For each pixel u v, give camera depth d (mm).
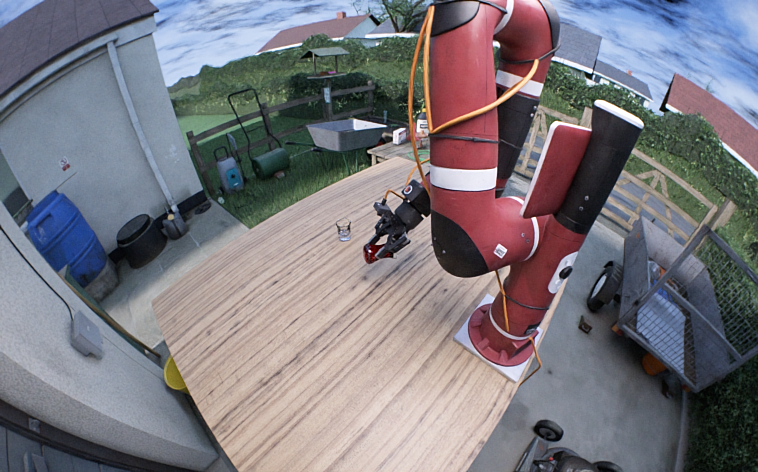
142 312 1740
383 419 593
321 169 3095
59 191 1195
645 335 1150
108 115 1247
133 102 1381
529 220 419
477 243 396
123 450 624
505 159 437
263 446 541
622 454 1145
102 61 835
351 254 918
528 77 250
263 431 562
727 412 782
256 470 506
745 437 538
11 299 266
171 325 729
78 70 692
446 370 668
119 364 807
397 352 698
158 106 1625
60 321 499
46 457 276
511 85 321
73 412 416
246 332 723
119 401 651
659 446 1122
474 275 454
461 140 299
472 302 800
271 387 630
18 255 328
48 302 458
